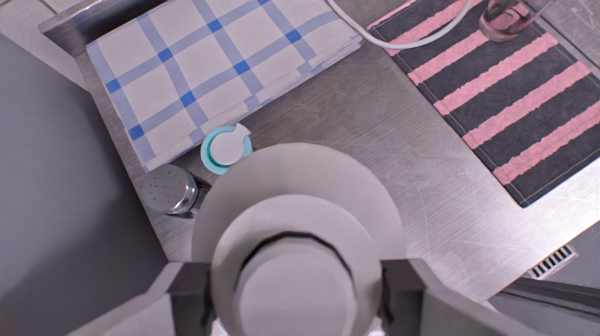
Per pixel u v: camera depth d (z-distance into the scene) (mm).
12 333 206
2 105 325
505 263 341
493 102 391
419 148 385
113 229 381
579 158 362
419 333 80
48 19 418
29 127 345
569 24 414
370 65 423
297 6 428
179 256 374
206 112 392
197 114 393
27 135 334
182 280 83
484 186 365
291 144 120
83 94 528
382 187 117
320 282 66
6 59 380
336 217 85
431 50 419
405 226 361
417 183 373
